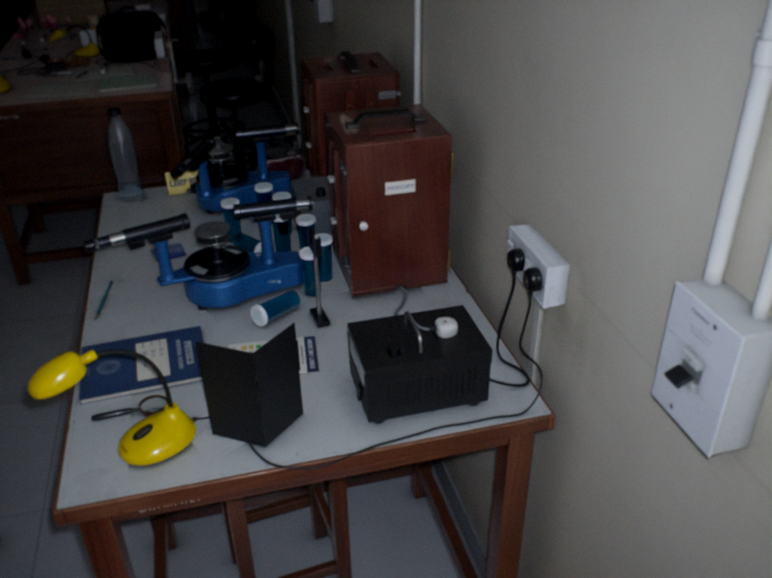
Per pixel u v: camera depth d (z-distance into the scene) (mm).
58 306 3418
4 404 2825
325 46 3393
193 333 1647
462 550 2040
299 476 1324
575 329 1350
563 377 1429
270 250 1775
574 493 1456
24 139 3294
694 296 897
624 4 1052
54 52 3937
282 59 5041
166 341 1622
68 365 1163
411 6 2033
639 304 1129
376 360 1346
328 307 1750
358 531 2283
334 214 1803
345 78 2042
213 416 1356
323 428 1392
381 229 1700
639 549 1236
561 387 1445
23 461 2562
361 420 1409
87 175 3445
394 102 2113
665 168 1015
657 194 1042
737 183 849
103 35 3661
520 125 1454
